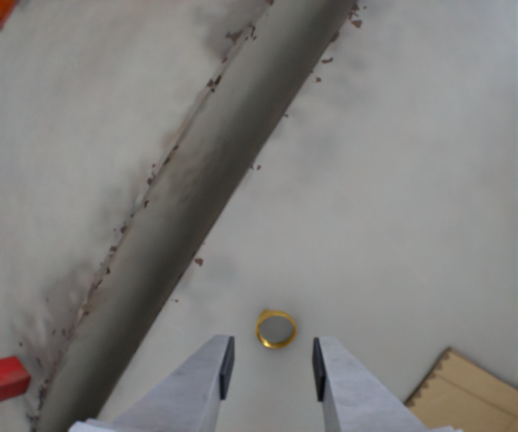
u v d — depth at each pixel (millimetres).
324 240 178
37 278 209
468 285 154
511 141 152
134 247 195
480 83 158
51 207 209
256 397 181
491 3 156
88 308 186
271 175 189
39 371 206
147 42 197
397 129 171
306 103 187
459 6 163
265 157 191
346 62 182
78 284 197
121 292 210
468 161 159
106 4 213
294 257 182
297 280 180
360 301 170
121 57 202
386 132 173
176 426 86
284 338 180
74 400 232
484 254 153
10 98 237
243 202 192
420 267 163
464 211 158
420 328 160
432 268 161
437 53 167
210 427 103
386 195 171
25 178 220
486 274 151
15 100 234
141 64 197
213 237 196
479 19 159
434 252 161
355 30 181
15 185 223
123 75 200
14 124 231
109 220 193
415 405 152
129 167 192
